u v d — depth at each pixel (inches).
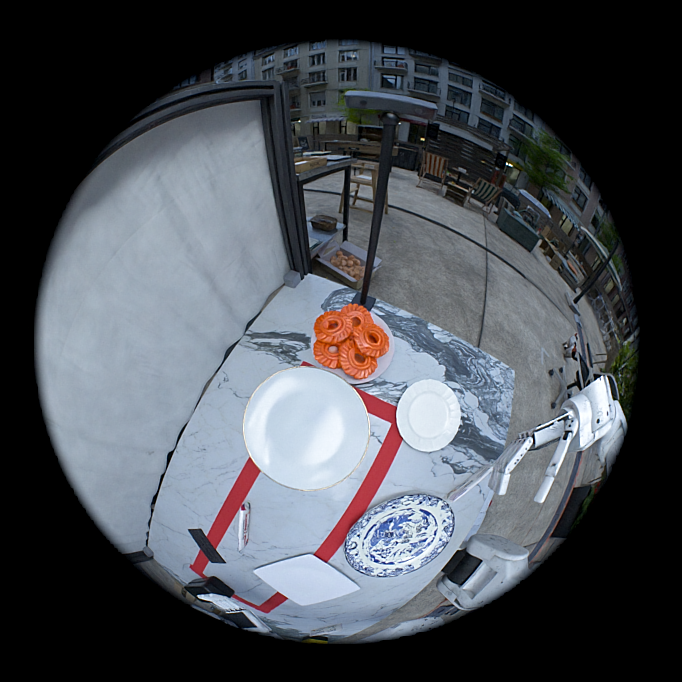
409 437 13.61
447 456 12.97
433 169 105.14
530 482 24.91
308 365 17.13
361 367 15.67
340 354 16.03
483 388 15.75
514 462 4.80
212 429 13.95
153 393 9.52
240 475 12.21
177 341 11.05
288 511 10.97
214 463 12.43
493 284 63.06
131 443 7.06
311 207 88.32
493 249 79.11
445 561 6.73
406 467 12.84
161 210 5.42
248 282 16.36
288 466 12.73
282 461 12.92
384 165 7.37
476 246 77.35
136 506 5.35
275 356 17.52
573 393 36.09
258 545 8.71
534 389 40.61
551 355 46.47
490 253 75.96
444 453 13.13
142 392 8.40
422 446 13.15
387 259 65.37
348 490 12.08
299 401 15.24
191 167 5.26
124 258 4.74
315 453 13.35
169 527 6.98
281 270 20.29
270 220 14.58
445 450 13.26
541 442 4.24
